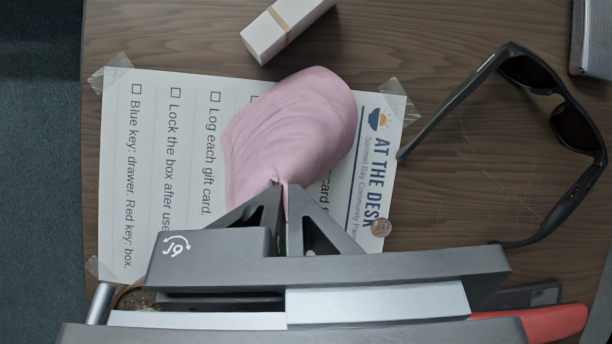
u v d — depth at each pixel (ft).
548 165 0.978
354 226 1.022
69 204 3.624
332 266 0.248
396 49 0.948
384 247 1.030
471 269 0.229
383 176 0.998
